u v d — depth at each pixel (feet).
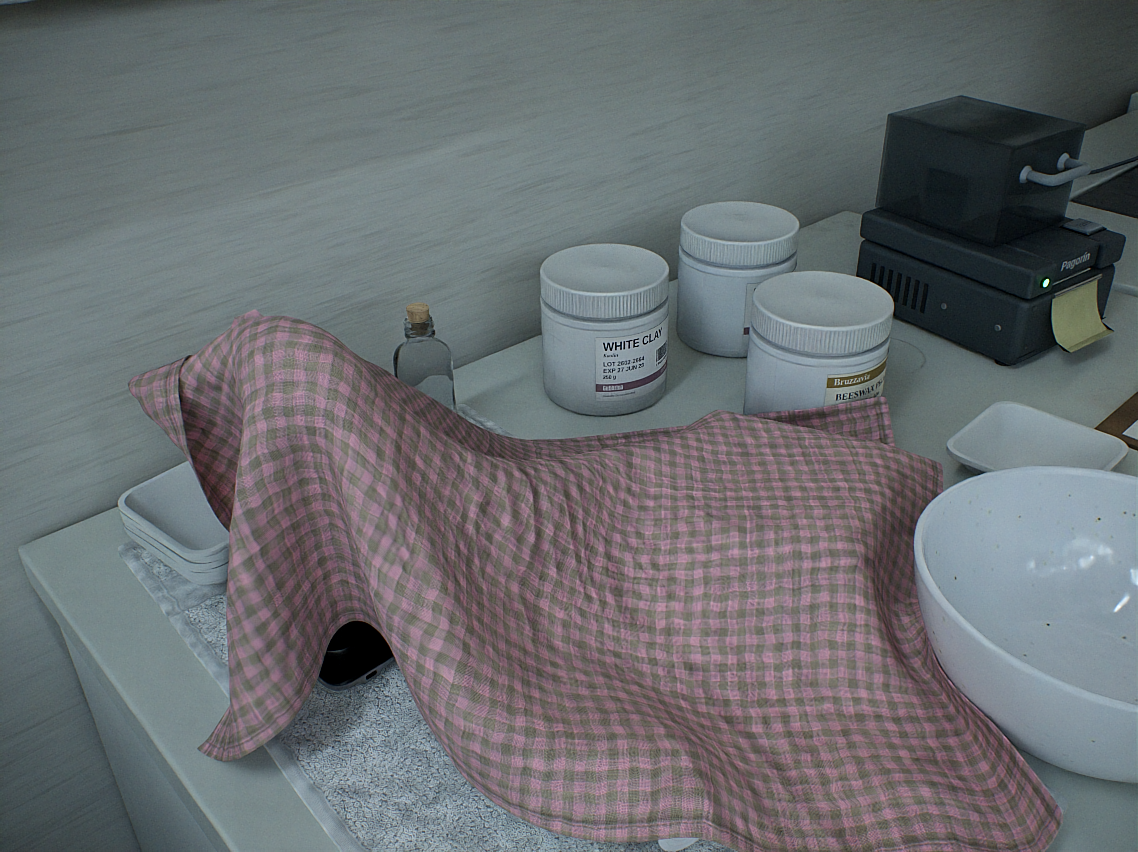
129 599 1.999
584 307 2.387
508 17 2.532
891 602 1.883
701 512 1.883
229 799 1.600
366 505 1.462
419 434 1.571
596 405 2.513
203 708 1.759
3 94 1.878
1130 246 3.374
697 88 3.065
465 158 2.608
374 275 2.561
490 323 2.877
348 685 1.749
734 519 1.865
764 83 3.256
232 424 1.670
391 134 2.441
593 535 1.805
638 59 2.866
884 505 1.933
